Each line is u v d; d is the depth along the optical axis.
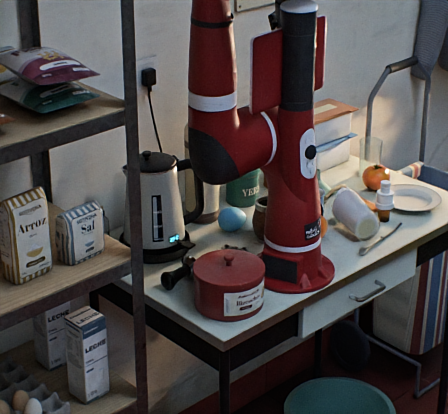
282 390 3.323
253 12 2.765
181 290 2.333
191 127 2.152
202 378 3.060
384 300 3.283
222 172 2.171
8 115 1.997
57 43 2.344
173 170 2.419
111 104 2.052
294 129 2.227
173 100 2.651
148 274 2.401
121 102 2.063
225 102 2.109
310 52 2.170
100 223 2.159
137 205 2.132
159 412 2.967
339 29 3.042
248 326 2.193
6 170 2.346
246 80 2.822
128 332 2.781
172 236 2.450
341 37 3.059
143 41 2.523
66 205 2.500
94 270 2.119
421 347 3.257
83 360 2.243
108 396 2.317
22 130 1.923
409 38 3.304
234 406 3.212
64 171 2.466
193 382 3.036
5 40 2.245
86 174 2.517
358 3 3.069
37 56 1.985
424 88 3.446
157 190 2.400
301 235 2.300
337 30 3.037
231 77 2.100
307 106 2.215
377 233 2.589
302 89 2.194
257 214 2.510
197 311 2.249
